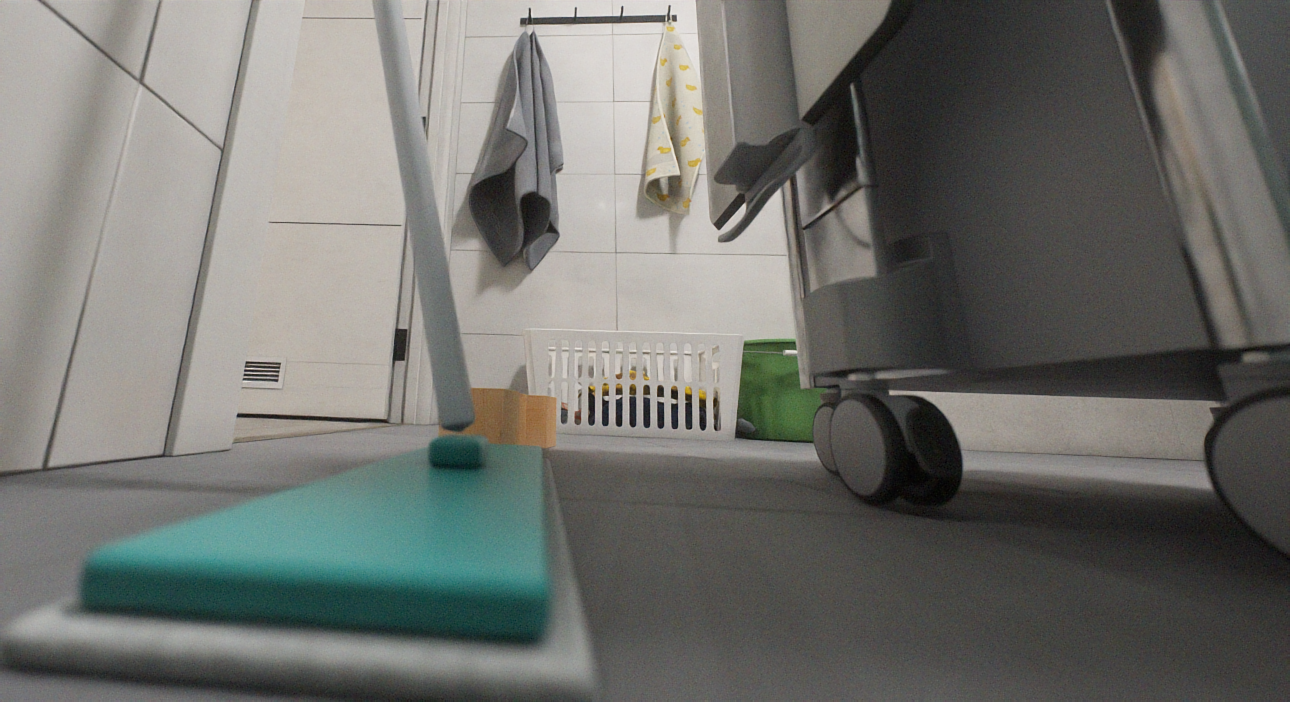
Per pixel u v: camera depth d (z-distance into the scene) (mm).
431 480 224
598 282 1721
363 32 1796
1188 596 168
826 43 341
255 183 554
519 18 2010
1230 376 214
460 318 1723
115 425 391
